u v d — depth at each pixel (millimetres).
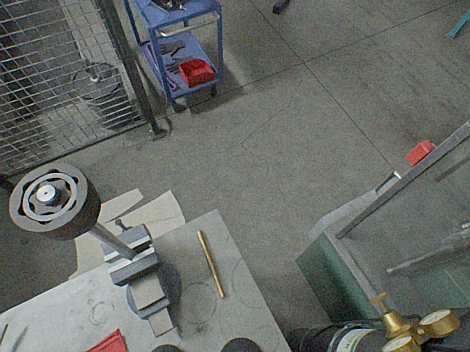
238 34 2615
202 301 813
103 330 779
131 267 700
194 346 765
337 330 966
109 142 2097
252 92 2321
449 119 2234
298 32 2640
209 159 2048
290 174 2006
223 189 1950
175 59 2175
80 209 388
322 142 2125
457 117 2244
